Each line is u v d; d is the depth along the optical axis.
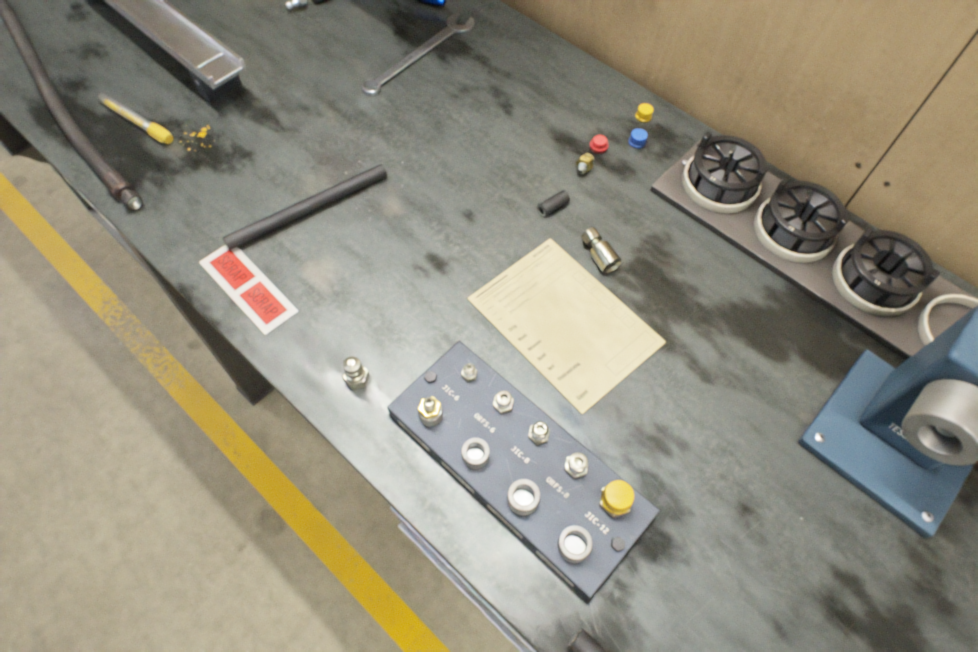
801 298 0.862
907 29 0.749
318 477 1.641
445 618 1.490
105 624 1.469
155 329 1.835
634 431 0.767
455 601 1.508
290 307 0.835
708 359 0.815
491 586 0.680
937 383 0.634
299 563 1.541
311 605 1.497
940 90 0.766
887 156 0.862
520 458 0.725
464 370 0.756
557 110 1.022
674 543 0.705
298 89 1.032
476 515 0.715
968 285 0.878
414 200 0.928
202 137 0.978
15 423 1.693
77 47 1.068
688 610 0.673
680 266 0.883
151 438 1.681
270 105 1.013
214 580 1.519
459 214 0.918
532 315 0.837
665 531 0.711
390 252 0.883
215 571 1.528
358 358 0.760
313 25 1.108
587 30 1.078
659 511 0.701
